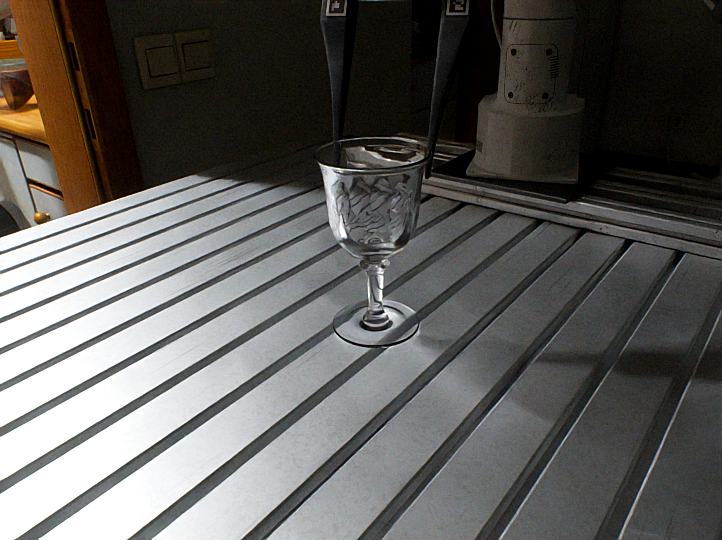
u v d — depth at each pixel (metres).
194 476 0.351
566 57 0.658
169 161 1.042
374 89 1.441
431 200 0.746
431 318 0.499
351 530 0.315
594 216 0.643
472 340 0.489
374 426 0.393
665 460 0.351
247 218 0.723
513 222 0.676
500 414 0.391
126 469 0.362
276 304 0.528
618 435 0.371
